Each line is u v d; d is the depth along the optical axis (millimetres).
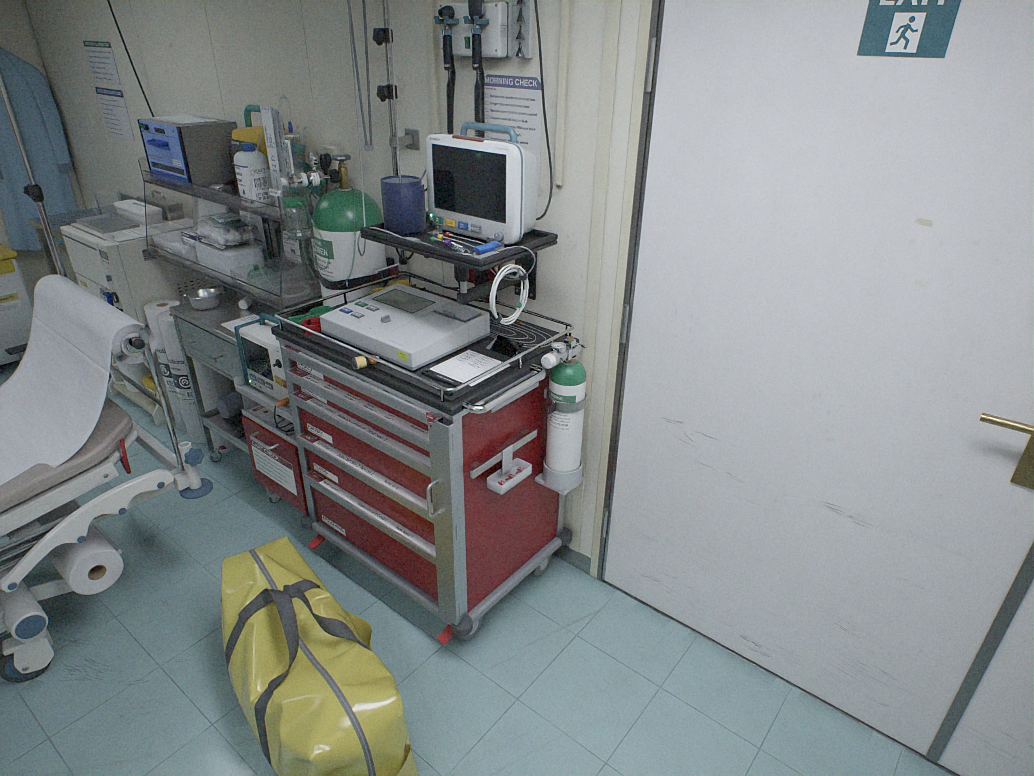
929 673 1652
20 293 3527
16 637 1785
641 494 2037
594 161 1714
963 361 1353
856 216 1379
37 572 2294
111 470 1848
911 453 1485
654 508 2025
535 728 1808
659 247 1691
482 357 1786
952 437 1419
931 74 1215
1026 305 1252
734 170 1502
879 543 1610
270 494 2600
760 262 1541
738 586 1931
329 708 1477
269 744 1598
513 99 1799
